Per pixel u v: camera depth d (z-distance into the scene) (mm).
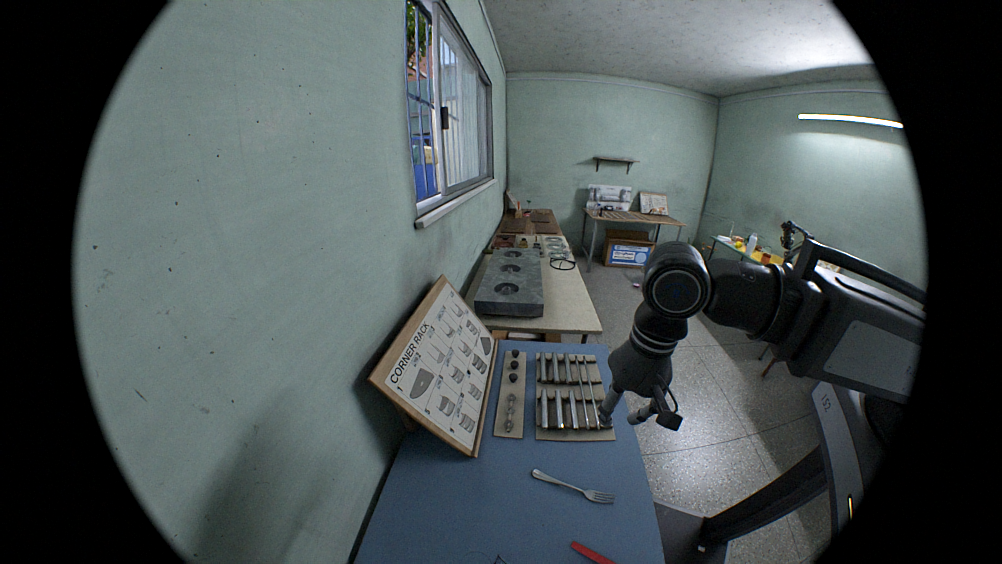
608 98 2621
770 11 493
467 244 1285
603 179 3115
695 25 1023
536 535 346
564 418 604
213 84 119
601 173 3083
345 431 366
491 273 1228
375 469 440
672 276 196
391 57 431
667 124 2634
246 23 119
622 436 539
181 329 126
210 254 162
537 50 1992
